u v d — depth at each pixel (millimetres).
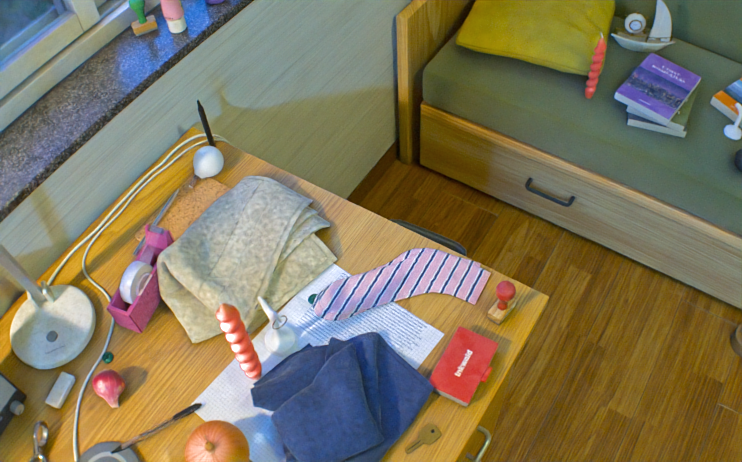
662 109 1547
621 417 1580
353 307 939
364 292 954
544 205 1882
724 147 1550
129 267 909
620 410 1591
